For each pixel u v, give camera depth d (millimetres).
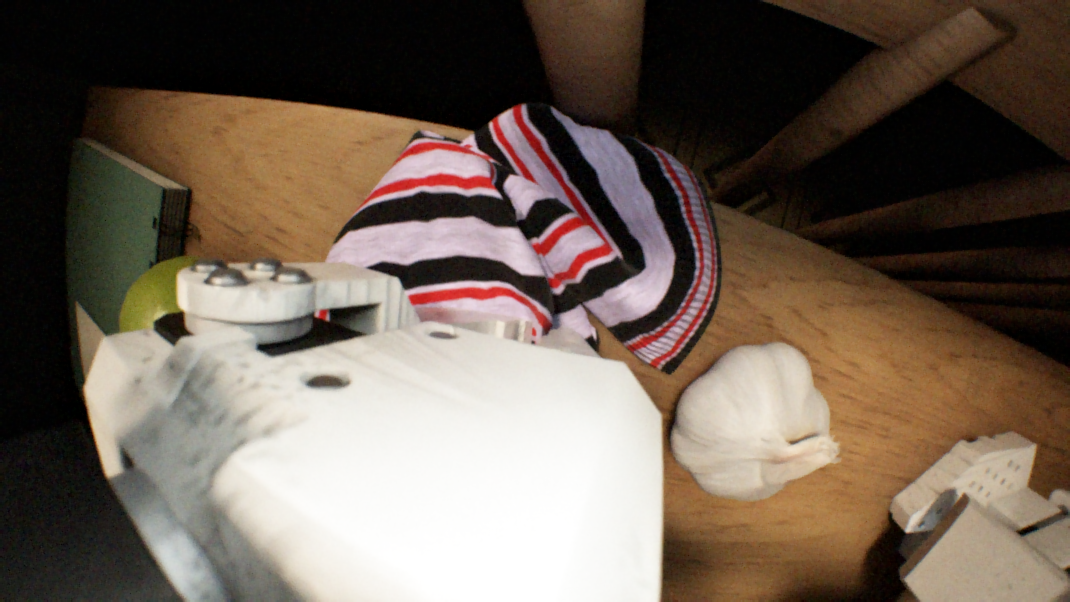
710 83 775
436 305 103
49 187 346
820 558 124
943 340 104
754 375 88
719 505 127
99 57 661
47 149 325
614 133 101
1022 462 87
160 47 868
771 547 126
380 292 59
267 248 140
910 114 687
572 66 73
